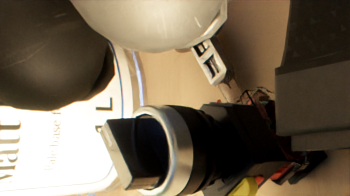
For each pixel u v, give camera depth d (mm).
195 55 207
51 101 66
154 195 146
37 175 235
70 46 63
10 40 59
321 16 120
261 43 199
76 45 63
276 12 192
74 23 63
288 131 127
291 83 125
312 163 186
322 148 123
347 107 113
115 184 283
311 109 121
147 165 139
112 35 52
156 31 51
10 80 61
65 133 231
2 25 58
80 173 252
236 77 211
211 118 154
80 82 67
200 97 229
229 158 159
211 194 169
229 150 158
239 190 163
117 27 50
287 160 164
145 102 258
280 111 128
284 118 127
